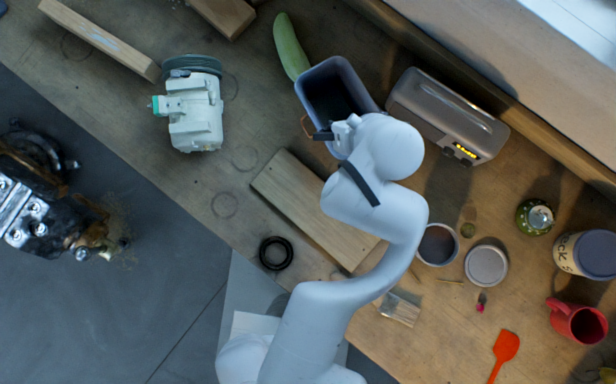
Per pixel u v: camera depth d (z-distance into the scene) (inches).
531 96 43.30
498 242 48.16
